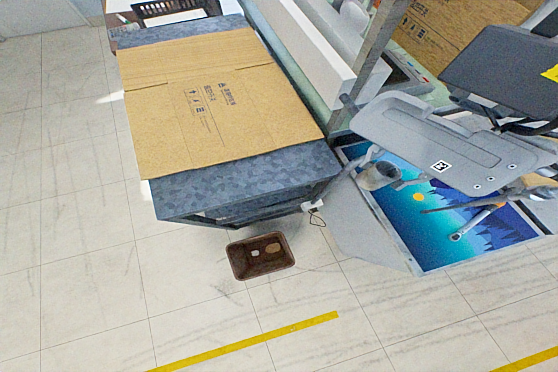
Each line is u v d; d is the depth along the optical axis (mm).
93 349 1062
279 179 500
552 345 1047
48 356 1052
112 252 1248
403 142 243
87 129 1612
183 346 1062
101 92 1765
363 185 295
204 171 510
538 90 101
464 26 556
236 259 1009
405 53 733
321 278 1180
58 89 1784
